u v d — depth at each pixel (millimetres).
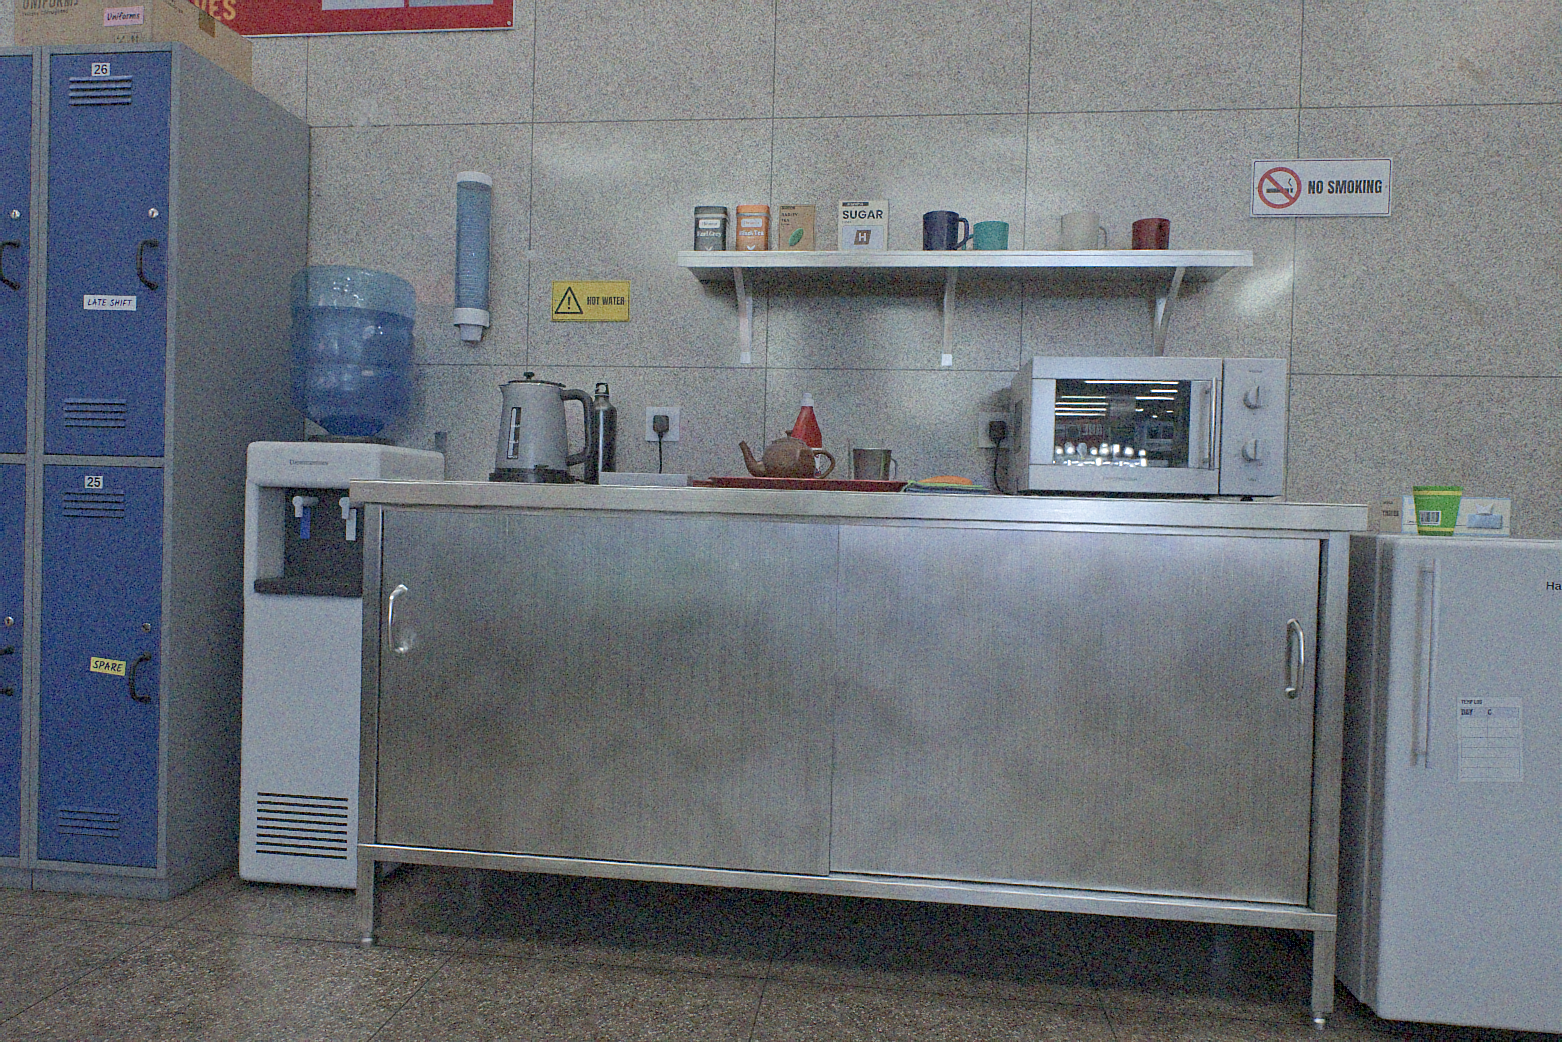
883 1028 1639
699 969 1828
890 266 2084
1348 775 1763
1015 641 1751
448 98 2447
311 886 2161
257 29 2498
